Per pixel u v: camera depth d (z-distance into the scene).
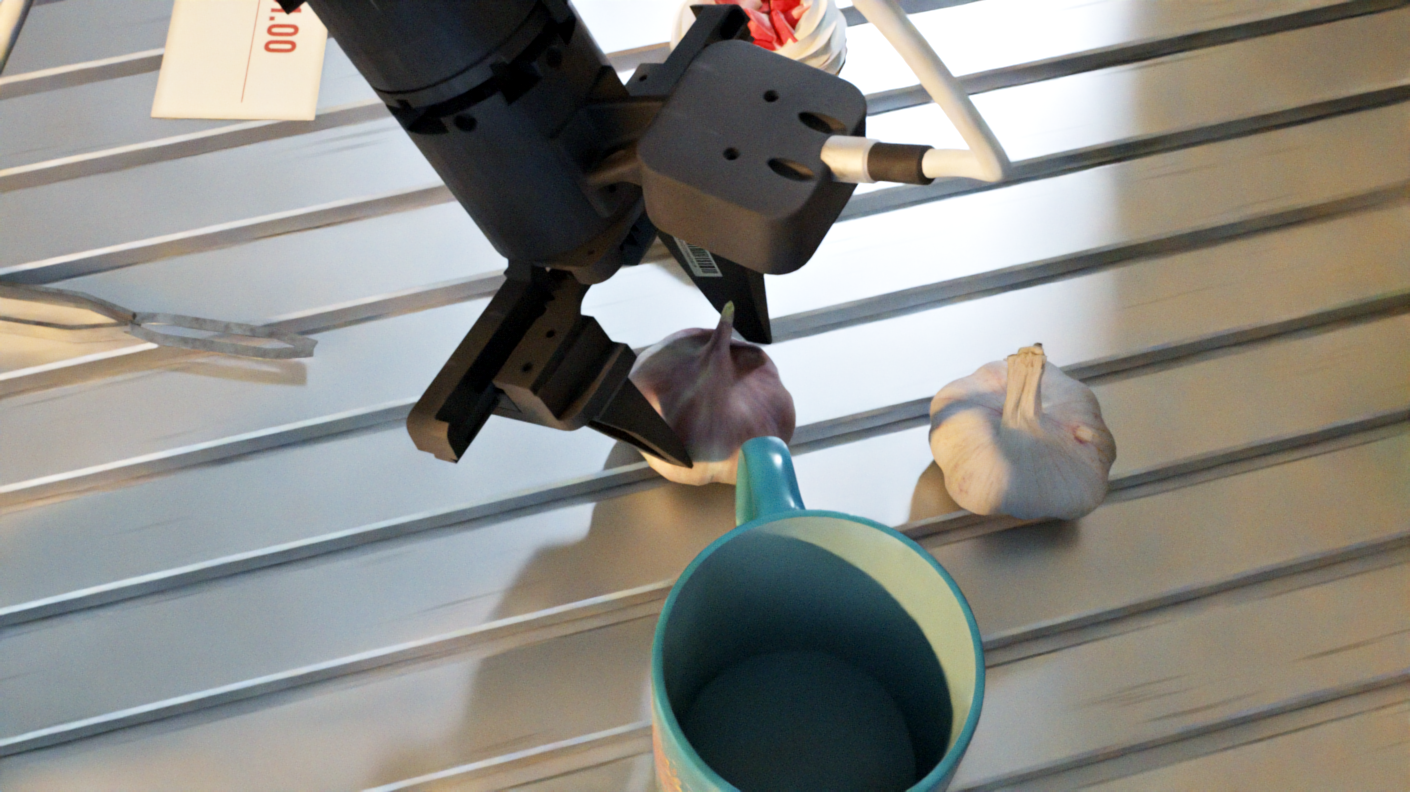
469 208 0.465
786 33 0.605
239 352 0.588
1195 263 0.618
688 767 0.427
